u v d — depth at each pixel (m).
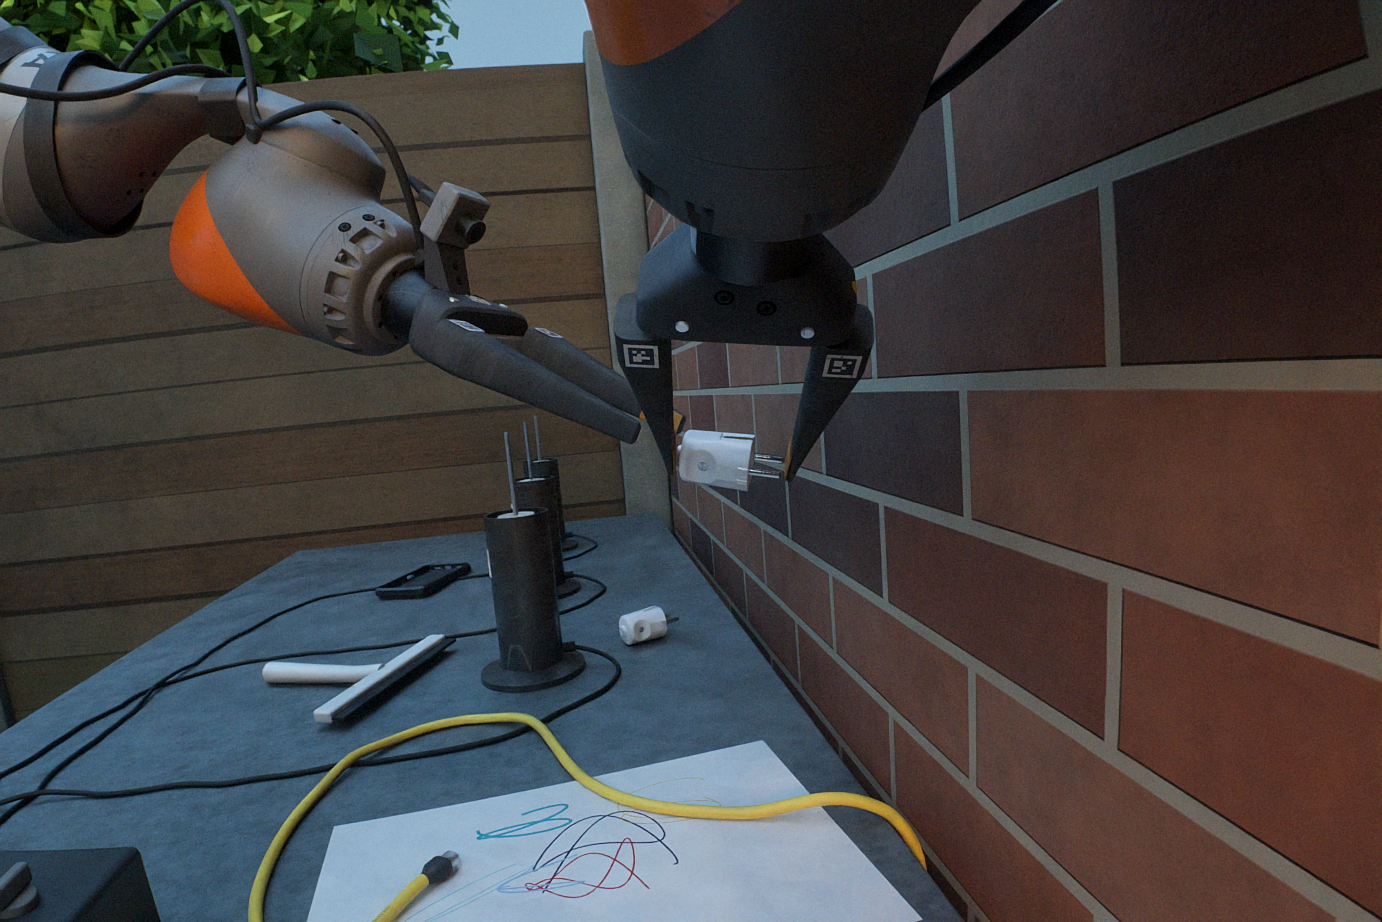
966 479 0.389
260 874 0.404
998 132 0.324
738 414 0.902
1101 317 0.275
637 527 1.446
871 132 0.207
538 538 0.688
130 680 0.769
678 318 0.313
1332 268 0.179
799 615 0.728
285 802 0.501
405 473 1.577
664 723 0.588
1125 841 0.284
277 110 0.481
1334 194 0.175
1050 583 0.325
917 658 0.470
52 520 1.466
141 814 0.486
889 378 0.469
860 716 0.585
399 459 1.572
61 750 0.592
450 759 0.555
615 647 0.774
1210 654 0.236
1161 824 0.263
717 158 0.210
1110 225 0.263
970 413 0.378
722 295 0.298
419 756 0.559
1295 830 0.203
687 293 0.300
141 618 1.520
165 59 1.690
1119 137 0.251
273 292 0.489
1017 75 0.304
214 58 1.795
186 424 1.493
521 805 0.483
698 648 0.751
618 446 1.643
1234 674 0.226
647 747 0.551
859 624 0.567
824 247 0.307
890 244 0.447
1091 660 0.300
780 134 0.199
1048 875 0.341
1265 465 0.209
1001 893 0.386
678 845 0.427
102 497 1.479
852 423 0.539
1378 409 0.171
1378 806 0.175
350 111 0.454
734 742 0.547
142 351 1.461
